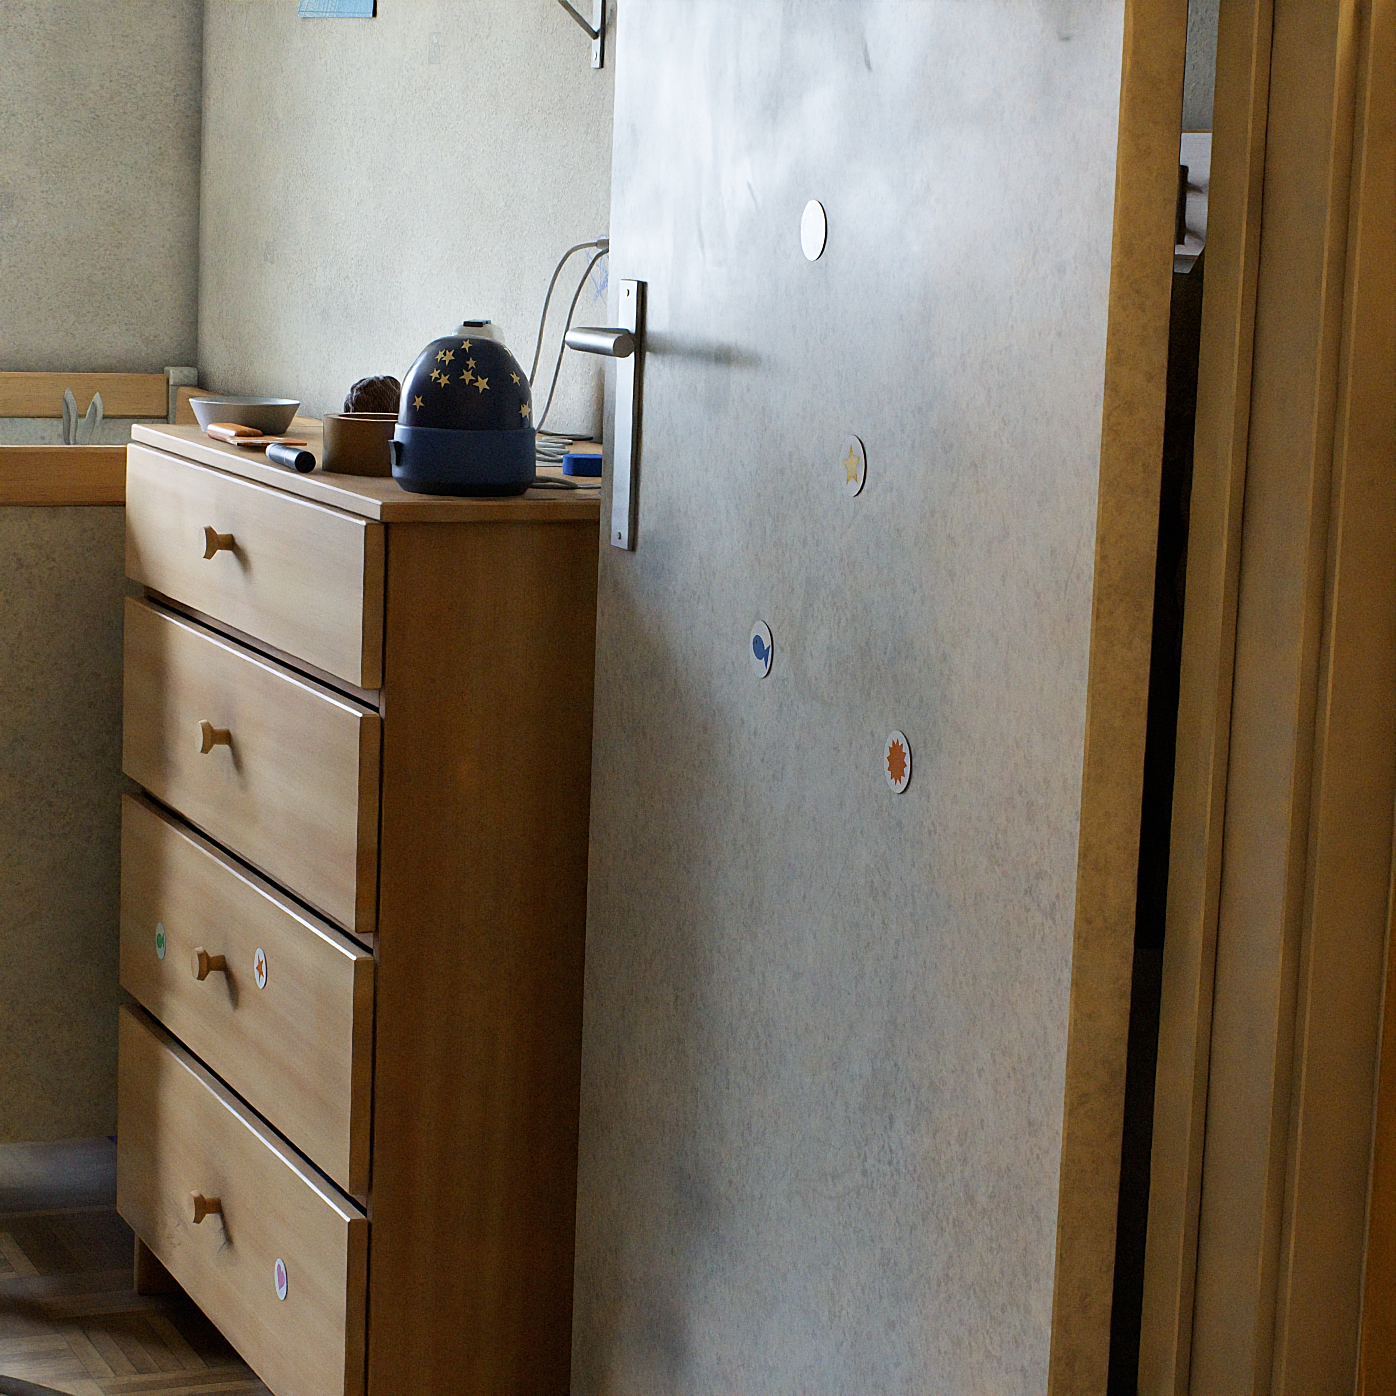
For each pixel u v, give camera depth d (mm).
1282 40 1836
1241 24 1873
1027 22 1994
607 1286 2701
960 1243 2107
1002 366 2032
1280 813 1857
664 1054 2575
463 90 3795
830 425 2267
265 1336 3045
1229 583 1885
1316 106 1809
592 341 2522
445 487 2785
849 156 2231
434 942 2804
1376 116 1790
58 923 3571
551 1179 2879
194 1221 3159
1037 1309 2012
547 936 2844
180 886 3273
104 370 4777
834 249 2256
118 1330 3440
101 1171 3981
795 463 2323
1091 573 1934
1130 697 1950
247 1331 3098
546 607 2799
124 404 4738
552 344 3565
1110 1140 1990
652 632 2581
